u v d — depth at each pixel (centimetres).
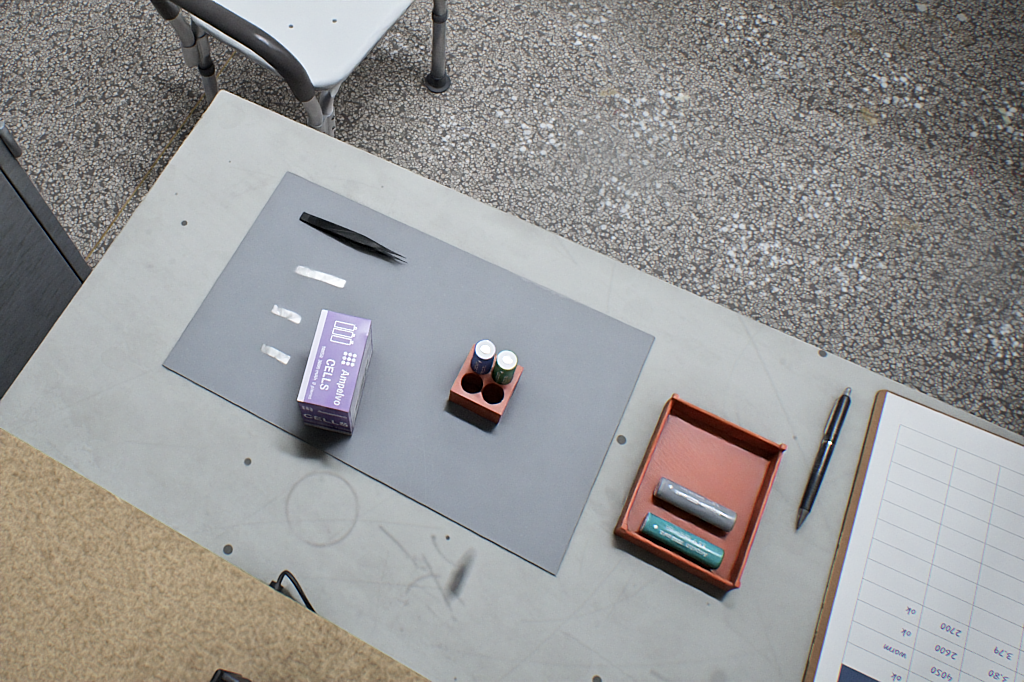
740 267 187.8
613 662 76.2
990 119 199.9
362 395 87.3
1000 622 75.6
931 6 214.1
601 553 80.0
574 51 214.1
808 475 81.9
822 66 208.4
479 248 93.6
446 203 96.1
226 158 100.1
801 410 84.5
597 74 210.9
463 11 221.1
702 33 214.3
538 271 92.1
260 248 94.8
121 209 202.0
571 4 220.2
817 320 182.0
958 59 207.2
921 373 176.1
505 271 92.1
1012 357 176.5
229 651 39.4
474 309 90.5
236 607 40.2
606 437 84.2
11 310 103.6
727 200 194.8
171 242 95.9
